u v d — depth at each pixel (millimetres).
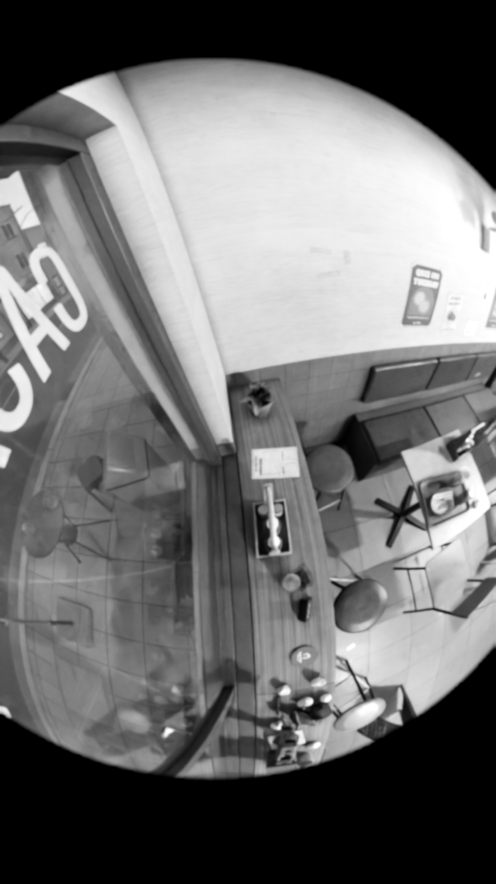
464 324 826
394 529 1284
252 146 367
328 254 723
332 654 419
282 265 789
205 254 755
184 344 602
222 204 585
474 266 454
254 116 233
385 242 610
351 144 248
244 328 1046
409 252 606
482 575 533
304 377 1307
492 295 519
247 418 1182
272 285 867
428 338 996
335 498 1639
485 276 449
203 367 669
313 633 508
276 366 1239
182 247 640
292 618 574
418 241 537
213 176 486
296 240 692
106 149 172
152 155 380
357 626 600
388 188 374
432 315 855
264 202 571
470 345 950
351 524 1467
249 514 881
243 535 834
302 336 1079
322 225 620
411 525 1253
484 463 1145
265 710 294
